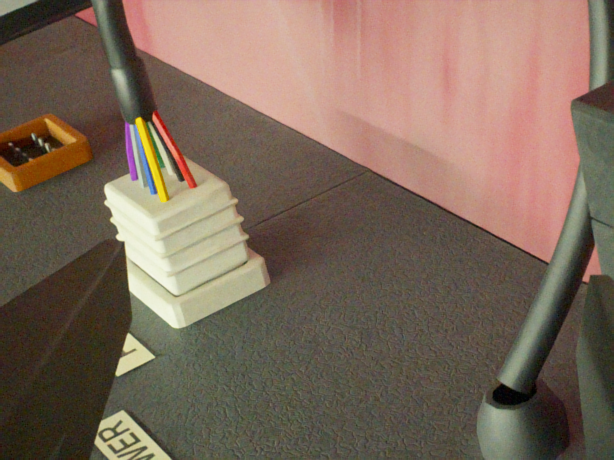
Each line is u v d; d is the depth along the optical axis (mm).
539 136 362
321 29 440
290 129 489
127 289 144
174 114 523
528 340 314
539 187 372
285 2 454
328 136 468
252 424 354
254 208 448
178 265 396
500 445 316
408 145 423
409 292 387
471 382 347
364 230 420
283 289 404
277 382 367
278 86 485
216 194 395
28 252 460
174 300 399
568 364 344
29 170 498
